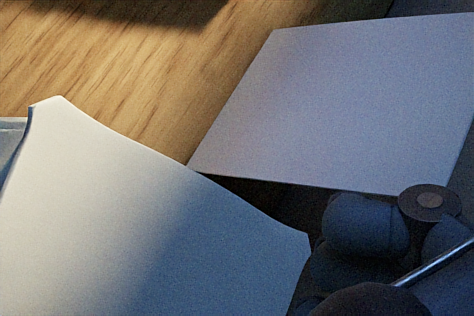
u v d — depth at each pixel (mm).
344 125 229
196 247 175
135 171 160
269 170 239
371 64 242
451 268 104
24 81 223
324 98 246
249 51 296
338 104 239
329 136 230
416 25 240
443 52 221
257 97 275
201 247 177
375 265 170
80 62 238
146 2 256
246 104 277
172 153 271
